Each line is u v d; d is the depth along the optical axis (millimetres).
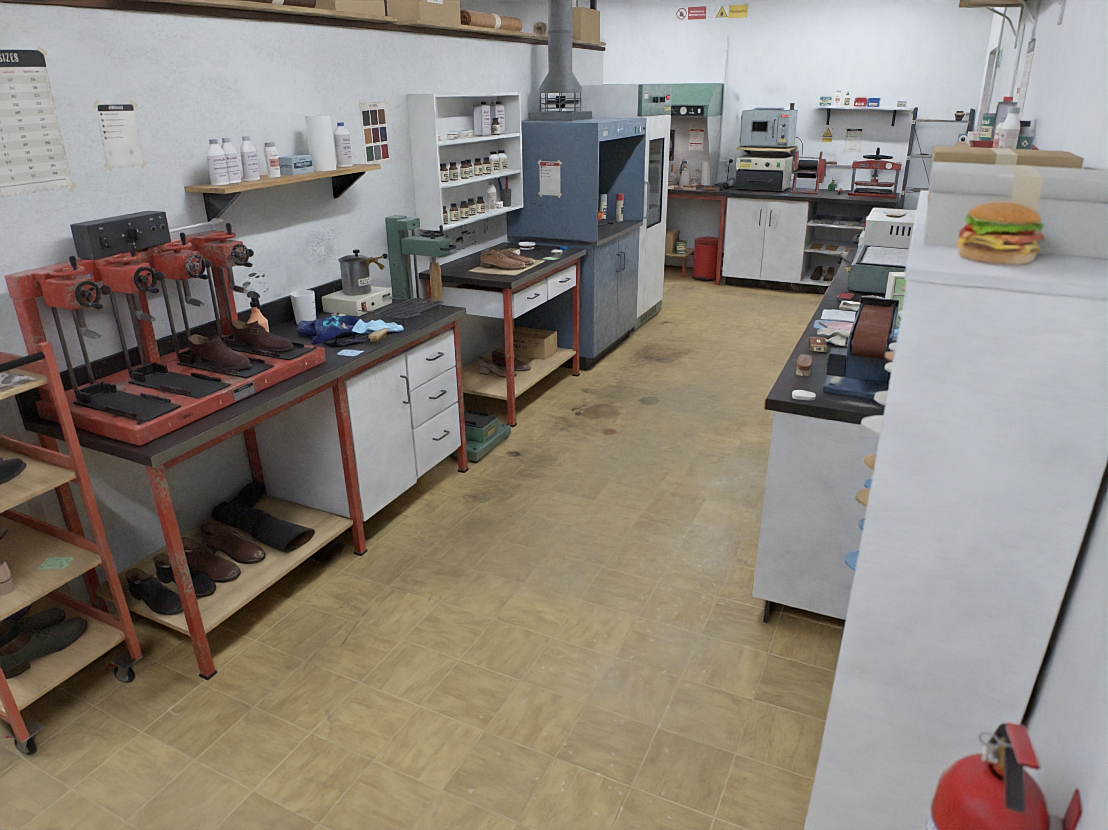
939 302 1103
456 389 3649
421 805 2048
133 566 2799
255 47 2970
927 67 6497
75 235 2375
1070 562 1153
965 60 6352
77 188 2426
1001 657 1258
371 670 2540
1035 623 1212
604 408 4600
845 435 2356
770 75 7082
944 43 6374
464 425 3775
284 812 2027
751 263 7155
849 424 2338
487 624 2757
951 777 1029
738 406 4602
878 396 1440
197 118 2790
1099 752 933
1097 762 933
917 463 1204
